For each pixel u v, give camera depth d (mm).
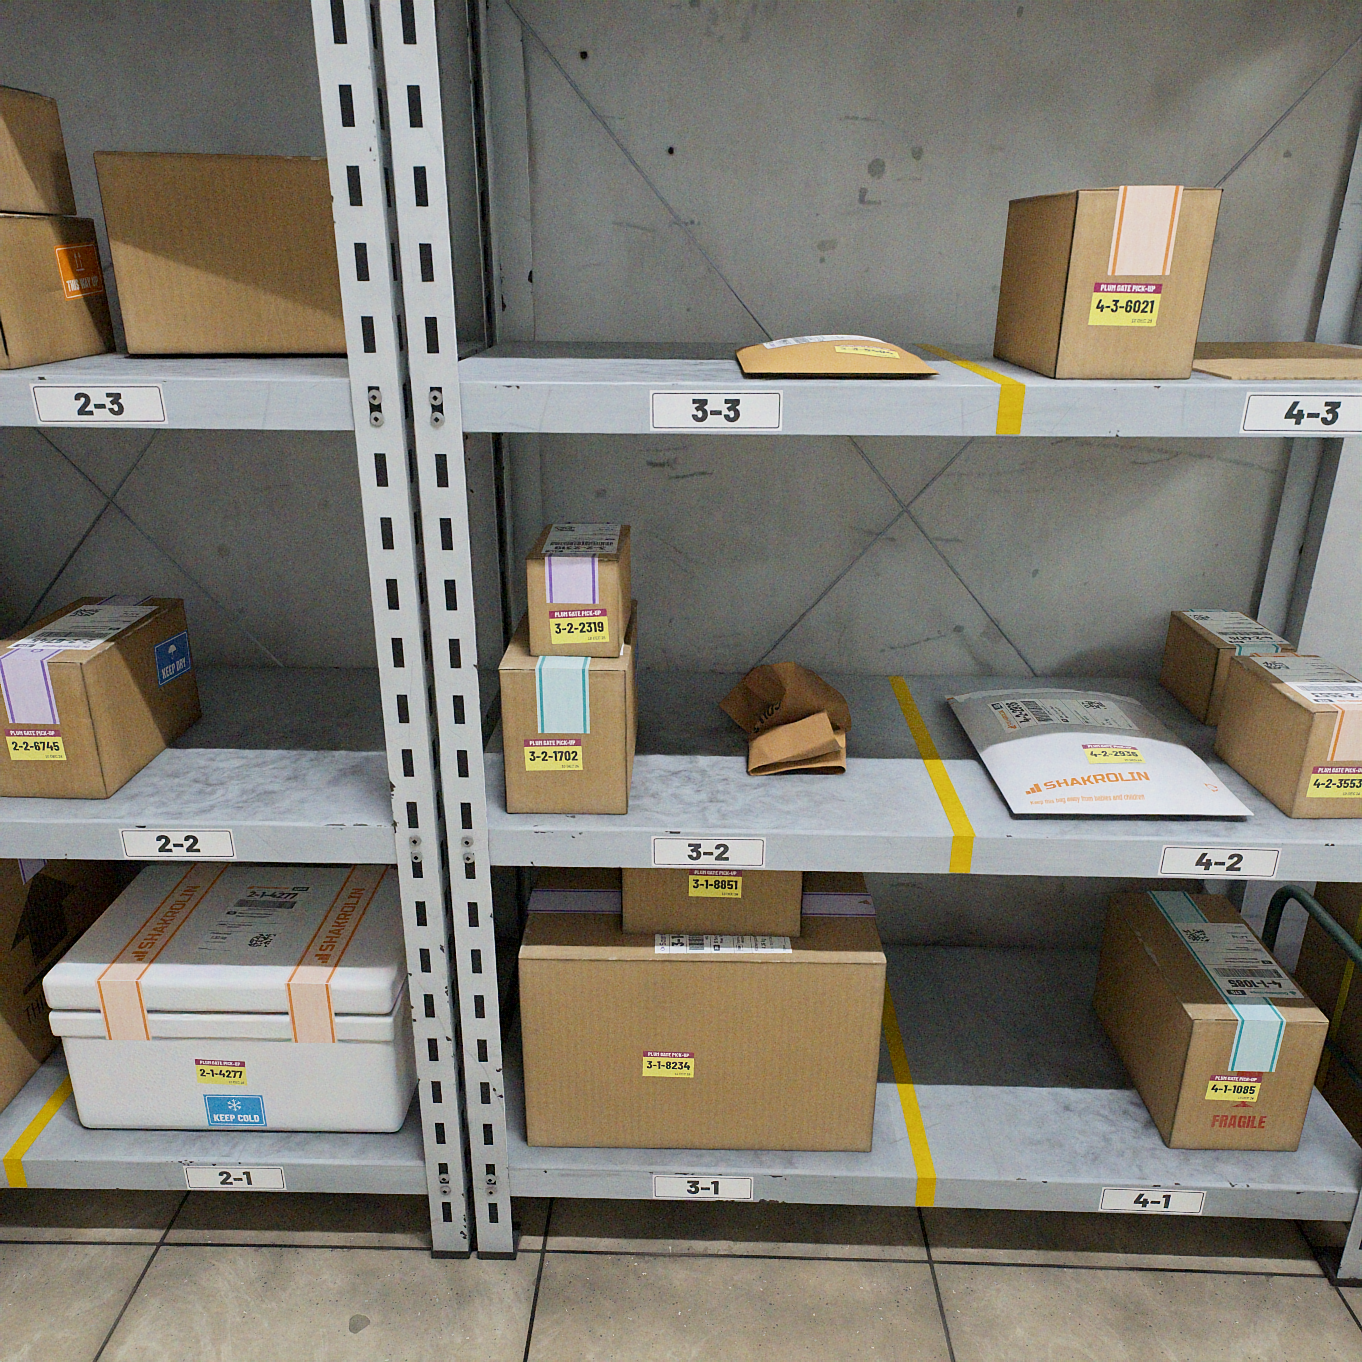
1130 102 1127
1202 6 1096
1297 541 1267
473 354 1125
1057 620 1322
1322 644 1324
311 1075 1124
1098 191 816
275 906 1204
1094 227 824
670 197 1168
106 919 1182
